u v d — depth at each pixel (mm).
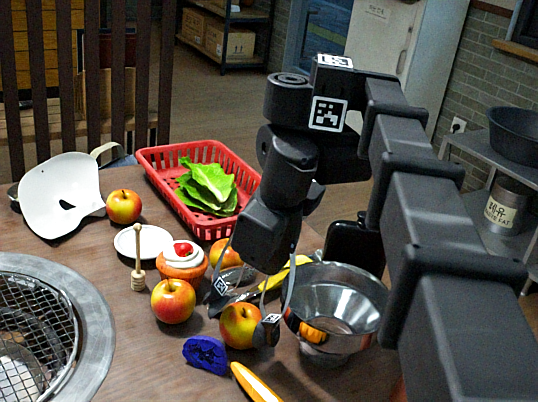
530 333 201
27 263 806
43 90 1752
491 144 2211
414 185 304
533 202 2595
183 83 3859
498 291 222
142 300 773
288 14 3987
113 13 1750
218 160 1196
